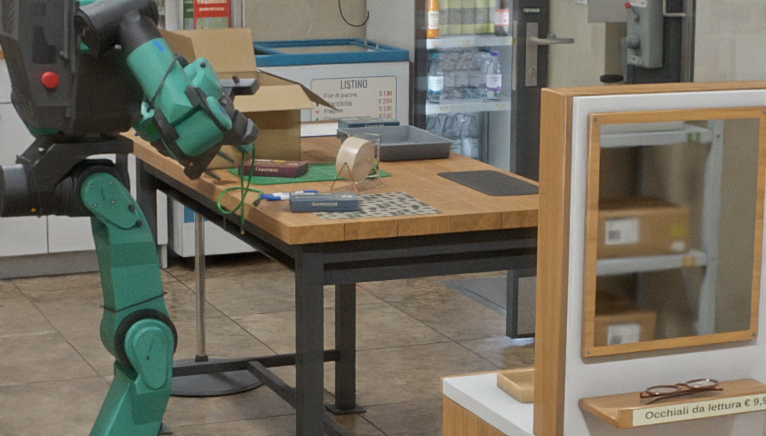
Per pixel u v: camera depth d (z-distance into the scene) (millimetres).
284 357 5611
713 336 2597
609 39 7579
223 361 5549
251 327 6716
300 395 4165
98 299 7111
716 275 2577
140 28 3697
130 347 4047
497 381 2886
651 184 2504
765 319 2638
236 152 4720
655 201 2512
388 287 7350
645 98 2484
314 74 7621
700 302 2576
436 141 4985
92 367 6183
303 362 4133
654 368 2582
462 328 6732
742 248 2584
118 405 4109
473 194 4395
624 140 2473
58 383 5985
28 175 3897
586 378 2542
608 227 2492
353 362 5693
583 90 2522
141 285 4067
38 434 5459
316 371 4150
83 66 3835
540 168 2563
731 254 2579
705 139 2522
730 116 2530
